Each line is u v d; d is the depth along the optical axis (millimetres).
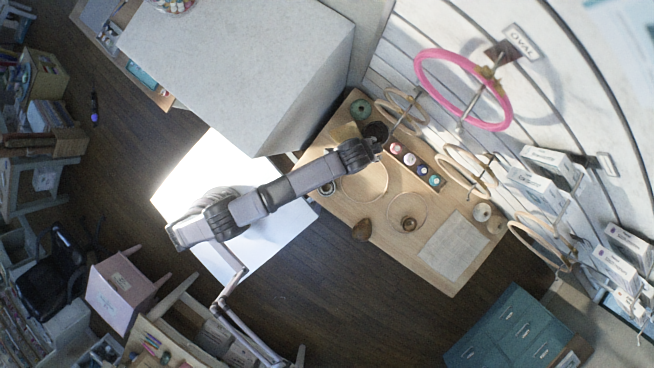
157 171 1882
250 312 1984
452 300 1924
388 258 1896
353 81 950
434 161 1000
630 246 210
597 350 973
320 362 2025
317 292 1942
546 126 286
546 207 306
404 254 1043
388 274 1910
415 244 1037
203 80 503
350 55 683
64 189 1947
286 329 1991
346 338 1985
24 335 1166
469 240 1029
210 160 1080
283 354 2026
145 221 1933
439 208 1019
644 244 183
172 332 1282
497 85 235
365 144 562
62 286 1378
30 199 1999
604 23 64
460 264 1041
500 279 1895
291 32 488
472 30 252
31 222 2038
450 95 455
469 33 261
